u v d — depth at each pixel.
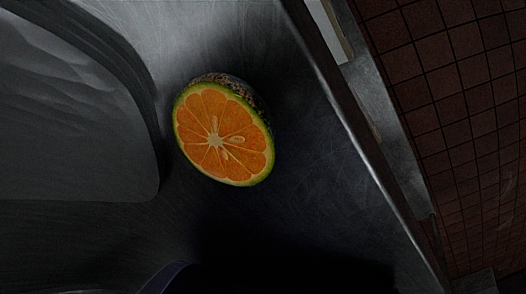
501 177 1.424
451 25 0.910
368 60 0.765
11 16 0.073
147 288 0.380
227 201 0.156
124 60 0.088
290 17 0.091
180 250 0.236
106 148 0.115
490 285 2.146
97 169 0.127
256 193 0.149
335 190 0.146
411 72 1.036
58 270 0.273
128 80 0.091
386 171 0.164
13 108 0.097
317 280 0.235
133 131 0.106
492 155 1.311
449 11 0.876
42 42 0.078
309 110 0.115
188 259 0.252
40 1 0.076
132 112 0.098
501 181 1.450
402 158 0.996
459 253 2.021
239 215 0.165
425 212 1.211
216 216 0.170
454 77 1.045
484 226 1.761
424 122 1.182
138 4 0.078
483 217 1.678
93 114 0.099
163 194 0.161
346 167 0.135
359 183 0.142
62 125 0.103
